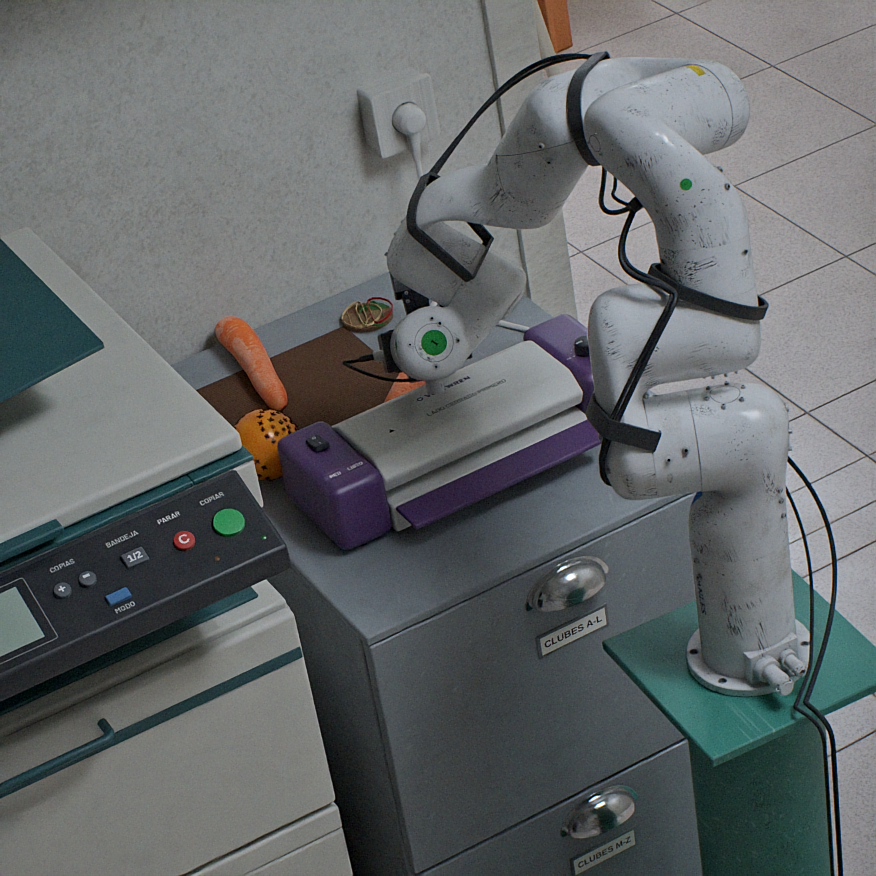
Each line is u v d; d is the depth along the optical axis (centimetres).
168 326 316.0
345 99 312.0
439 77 316.6
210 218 311.4
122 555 243.5
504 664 278.1
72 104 295.8
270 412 289.3
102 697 253.6
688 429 237.8
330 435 282.4
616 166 232.3
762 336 427.9
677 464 238.3
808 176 466.7
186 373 314.7
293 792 270.0
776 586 247.6
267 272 318.7
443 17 312.7
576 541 274.5
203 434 249.9
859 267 439.3
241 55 302.7
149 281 311.7
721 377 420.6
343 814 303.6
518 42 318.0
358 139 315.5
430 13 311.6
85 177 301.1
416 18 311.0
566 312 341.5
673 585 284.2
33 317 258.0
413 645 270.9
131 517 246.5
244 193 311.9
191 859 268.0
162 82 299.7
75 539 245.3
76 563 243.5
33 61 291.0
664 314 233.1
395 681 272.2
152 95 299.9
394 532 281.2
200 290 315.6
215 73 302.3
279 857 273.6
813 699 250.5
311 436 283.0
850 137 475.3
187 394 256.1
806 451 400.3
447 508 276.0
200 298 316.1
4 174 296.2
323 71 308.8
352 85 311.5
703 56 511.3
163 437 250.8
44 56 291.3
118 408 256.5
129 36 295.0
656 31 523.6
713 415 237.8
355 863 307.8
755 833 262.3
